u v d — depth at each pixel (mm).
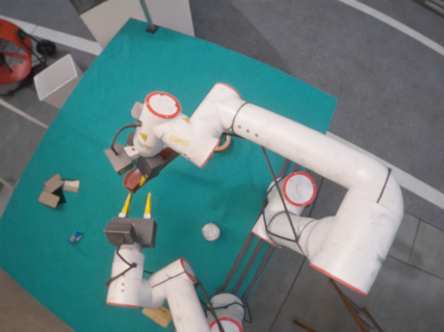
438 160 1743
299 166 999
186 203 990
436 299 1473
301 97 1094
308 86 1108
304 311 1506
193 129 505
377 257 319
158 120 480
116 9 1211
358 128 1813
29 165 1036
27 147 1814
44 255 936
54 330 1133
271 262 1595
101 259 936
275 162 1025
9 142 1829
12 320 1007
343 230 356
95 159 1038
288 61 1958
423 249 1576
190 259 938
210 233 815
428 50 2025
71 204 991
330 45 2006
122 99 1105
